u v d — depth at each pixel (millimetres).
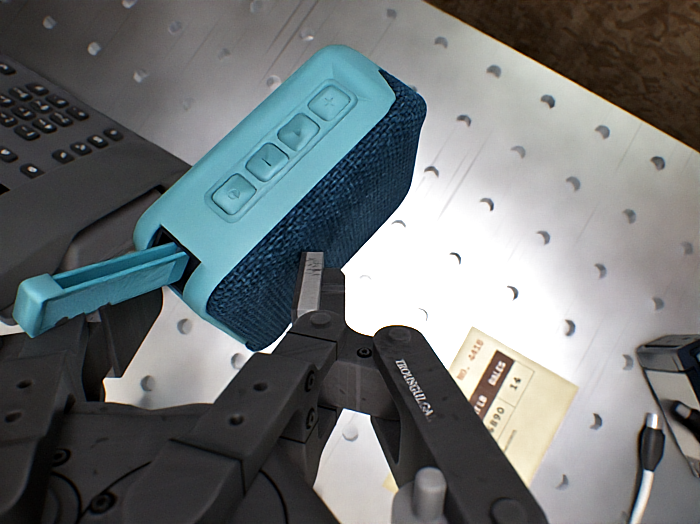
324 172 151
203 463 74
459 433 90
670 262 404
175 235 146
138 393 398
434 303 403
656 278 402
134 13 446
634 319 398
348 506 383
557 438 386
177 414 96
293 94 159
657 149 417
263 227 146
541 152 419
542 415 388
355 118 155
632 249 406
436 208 414
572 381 392
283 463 86
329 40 438
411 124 162
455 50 434
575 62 878
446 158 420
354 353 119
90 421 93
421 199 416
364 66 163
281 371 97
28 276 276
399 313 403
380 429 117
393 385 103
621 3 717
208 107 431
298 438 103
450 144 422
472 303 403
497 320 400
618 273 403
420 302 404
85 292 119
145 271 134
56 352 102
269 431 85
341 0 443
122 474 82
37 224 283
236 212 147
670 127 886
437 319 401
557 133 421
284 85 162
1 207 283
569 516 378
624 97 885
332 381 120
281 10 443
